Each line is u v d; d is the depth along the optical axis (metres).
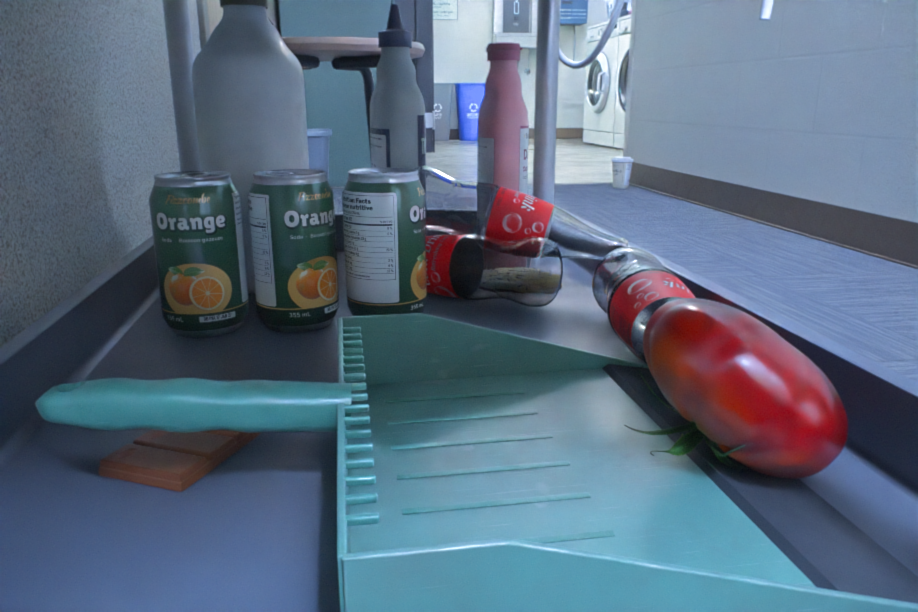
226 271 0.545
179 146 0.787
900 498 0.329
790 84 2.015
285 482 0.344
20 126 0.564
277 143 0.643
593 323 0.586
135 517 0.316
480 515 0.310
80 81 0.700
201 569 0.281
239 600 0.263
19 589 0.270
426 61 3.969
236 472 0.354
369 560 0.210
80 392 0.300
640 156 3.045
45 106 0.614
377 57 1.110
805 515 0.309
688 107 2.608
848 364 0.375
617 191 2.934
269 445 0.381
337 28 2.954
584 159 4.470
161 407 0.303
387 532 0.299
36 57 0.600
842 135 1.818
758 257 1.714
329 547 0.294
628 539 0.292
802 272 1.566
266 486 0.341
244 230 0.654
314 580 0.274
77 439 0.389
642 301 0.468
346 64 1.134
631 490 0.328
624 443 0.373
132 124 0.870
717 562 0.277
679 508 0.314
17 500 0.330
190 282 0.535
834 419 0.308
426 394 0.438
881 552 0.288
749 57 2.209
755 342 0.311
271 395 0.312
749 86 2.216
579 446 0.370
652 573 0.227
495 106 0.711
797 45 1.977
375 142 0.715
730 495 0.322
